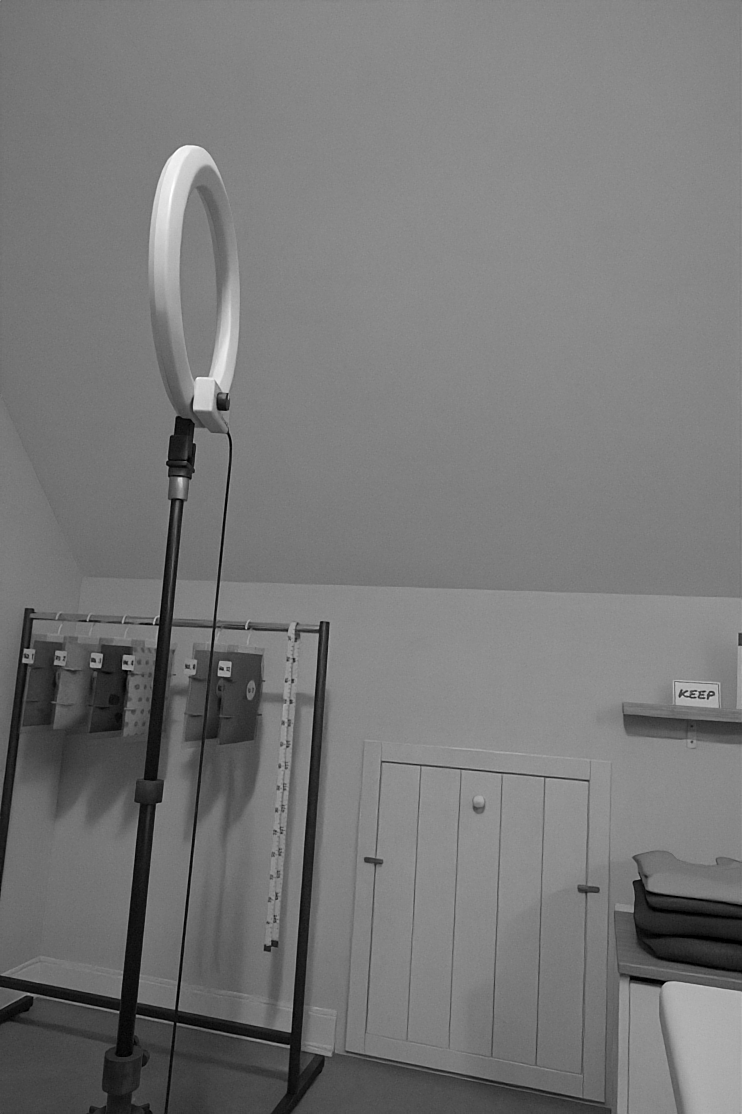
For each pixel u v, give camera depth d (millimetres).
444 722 2095
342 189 1599
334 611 2223
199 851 2224
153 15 1493
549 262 1588
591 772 1967
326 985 2075
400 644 2158
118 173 1686
